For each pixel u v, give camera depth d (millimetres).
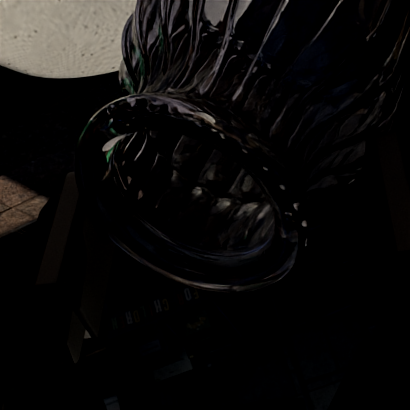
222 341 3054
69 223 145
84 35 315
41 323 125
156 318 2947
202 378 6087
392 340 107
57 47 317
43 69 327
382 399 95
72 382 109
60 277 134
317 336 5828
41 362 119
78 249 143
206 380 6068
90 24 312
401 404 94
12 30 304
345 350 5707
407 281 114
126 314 3006
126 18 314
